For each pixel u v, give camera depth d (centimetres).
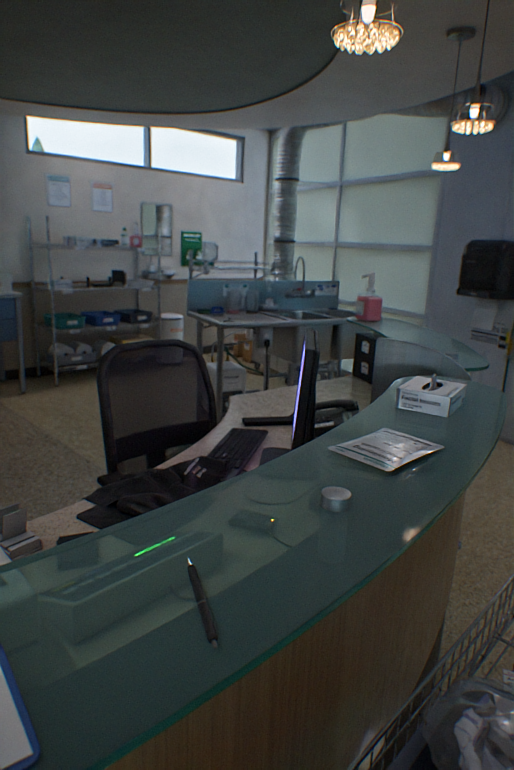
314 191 625.1
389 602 83.8
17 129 495.5
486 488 337.2
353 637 75.1
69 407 460.5
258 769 62.8
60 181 531.1
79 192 546.2
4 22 258.6
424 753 52.0
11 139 493.9
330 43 267.9
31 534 117.2
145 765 49.3
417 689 60.0
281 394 244.2
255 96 371.3
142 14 242.6
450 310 457.5
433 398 118.1
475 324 422.1
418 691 59.9
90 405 468.3
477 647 201.6
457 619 216.4
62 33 269.7
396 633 89.7
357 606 74.0
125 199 581.3
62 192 534.6
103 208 566.4
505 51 265.0
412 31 245.4
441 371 161.3
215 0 225.3
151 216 605.5
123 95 383.4
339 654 72.6
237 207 686.0
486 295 395.5
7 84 367.5
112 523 127.8
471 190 429.0
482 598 230.1
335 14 234.0
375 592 78.1
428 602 105.3
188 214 639.0
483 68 291.0
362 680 80.9
